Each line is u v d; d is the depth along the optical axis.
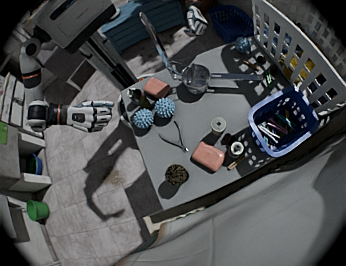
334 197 0.155
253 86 0.566
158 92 0.607
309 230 0.128
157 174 0.565
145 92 0.651
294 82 0.517
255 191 0.502
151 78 0.632
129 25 1.624
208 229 0.350
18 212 1.343
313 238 0.109
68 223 1.595
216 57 0.626
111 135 1.723
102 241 1.465
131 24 1.622
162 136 0.593
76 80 2.083
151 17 1.629
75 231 1.553
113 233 1.466
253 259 0.142
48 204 1.721
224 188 0.770
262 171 0.746
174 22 1.810
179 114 0.599
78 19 0.470
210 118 0.572
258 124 0.528
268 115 0.526
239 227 0.261
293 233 0.146
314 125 0.380
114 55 0.971
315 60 0.315
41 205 1.599
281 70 0.543
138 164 1.585
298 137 0.417
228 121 0.557
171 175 0.450
